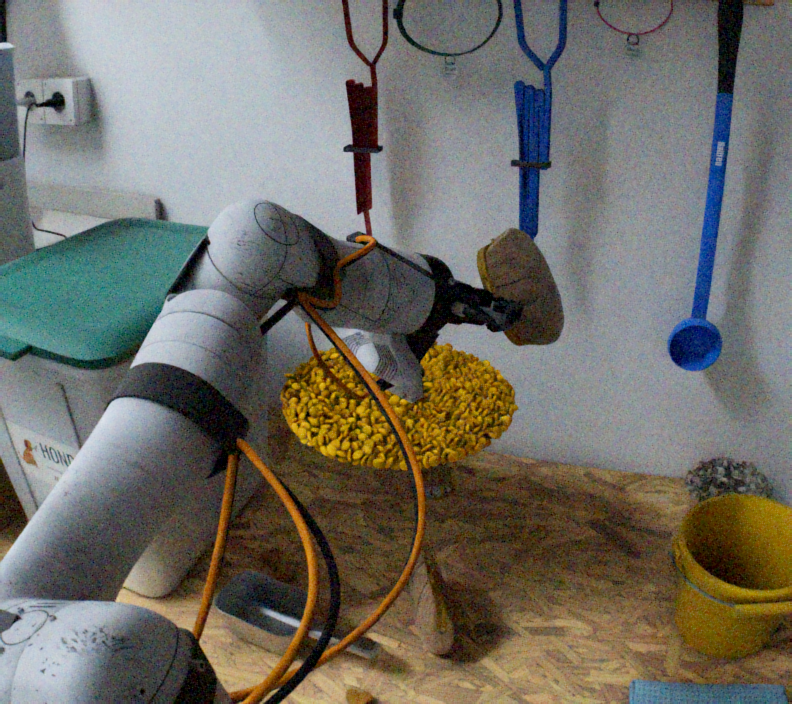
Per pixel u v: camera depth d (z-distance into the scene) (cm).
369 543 83.7
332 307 45.6
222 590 67.2
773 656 60.6
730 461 86.7
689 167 86.6
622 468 99.6
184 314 36.8
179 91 108.0
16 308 63.0
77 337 58.3
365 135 94.1
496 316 59.5
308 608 23.7
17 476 69.9
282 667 20.8
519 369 100.8
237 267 42.7
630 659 63.4
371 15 95.1
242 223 43.1
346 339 59.9
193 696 19.1
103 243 85.2
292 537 84.0
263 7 99.9
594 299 94.8
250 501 90.8
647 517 87.9
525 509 91.0
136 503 28.5
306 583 75.7
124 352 58.9
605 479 97.3
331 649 27.9
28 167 124.0
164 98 109.2
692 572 61.2
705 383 92.5
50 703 15.3
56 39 114.3
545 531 86.2
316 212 105.1
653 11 83.5
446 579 77.4
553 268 95.6
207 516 78.9
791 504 92.3
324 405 71.8
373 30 95.5
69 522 26.0
